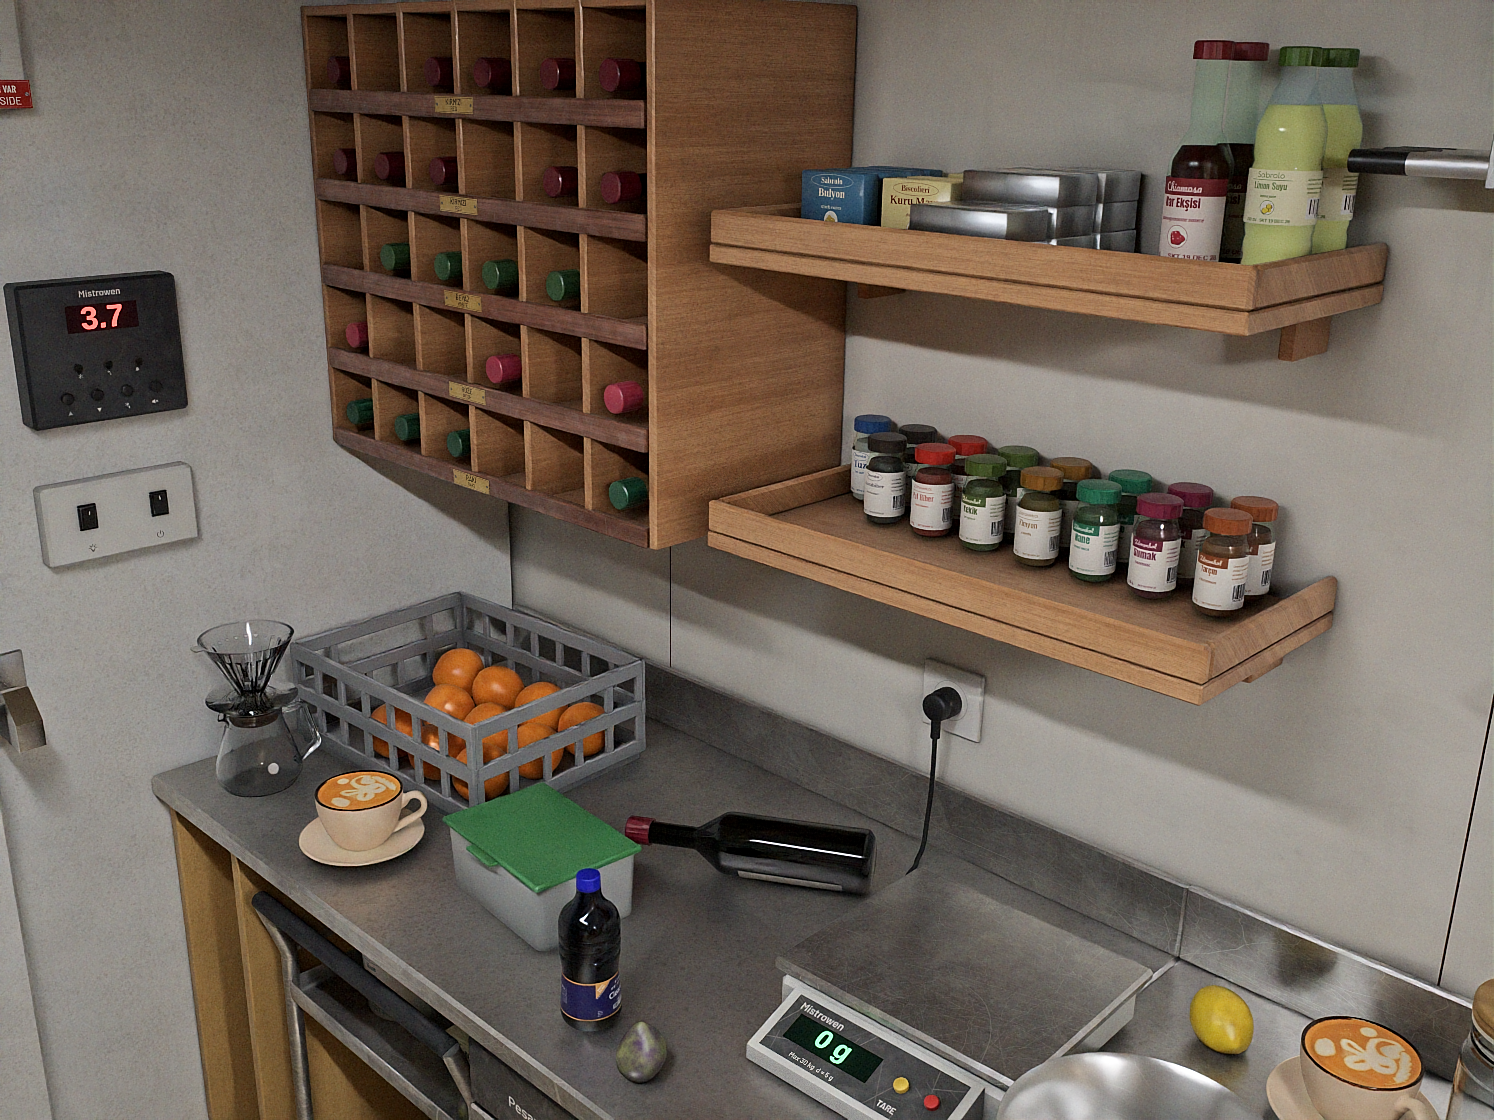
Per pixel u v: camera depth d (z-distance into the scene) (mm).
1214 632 1320
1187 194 1245
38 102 1663
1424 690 1335
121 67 1719
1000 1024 1356
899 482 1594
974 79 1531
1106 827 1621
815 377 1708
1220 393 1413
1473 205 1217
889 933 1497
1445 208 1233
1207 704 1497
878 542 1560
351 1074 2072
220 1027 2100
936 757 1777
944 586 1371
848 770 1871
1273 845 1479
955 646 1718
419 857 1755
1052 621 1292
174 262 1819
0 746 1803
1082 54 1438
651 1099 1348
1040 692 1644
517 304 1657
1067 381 1531
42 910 1892
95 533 1796
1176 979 1539
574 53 1622
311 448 2017
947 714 1700
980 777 1735
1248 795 1487
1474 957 1356
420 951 1569
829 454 1760
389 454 1924
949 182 1409
